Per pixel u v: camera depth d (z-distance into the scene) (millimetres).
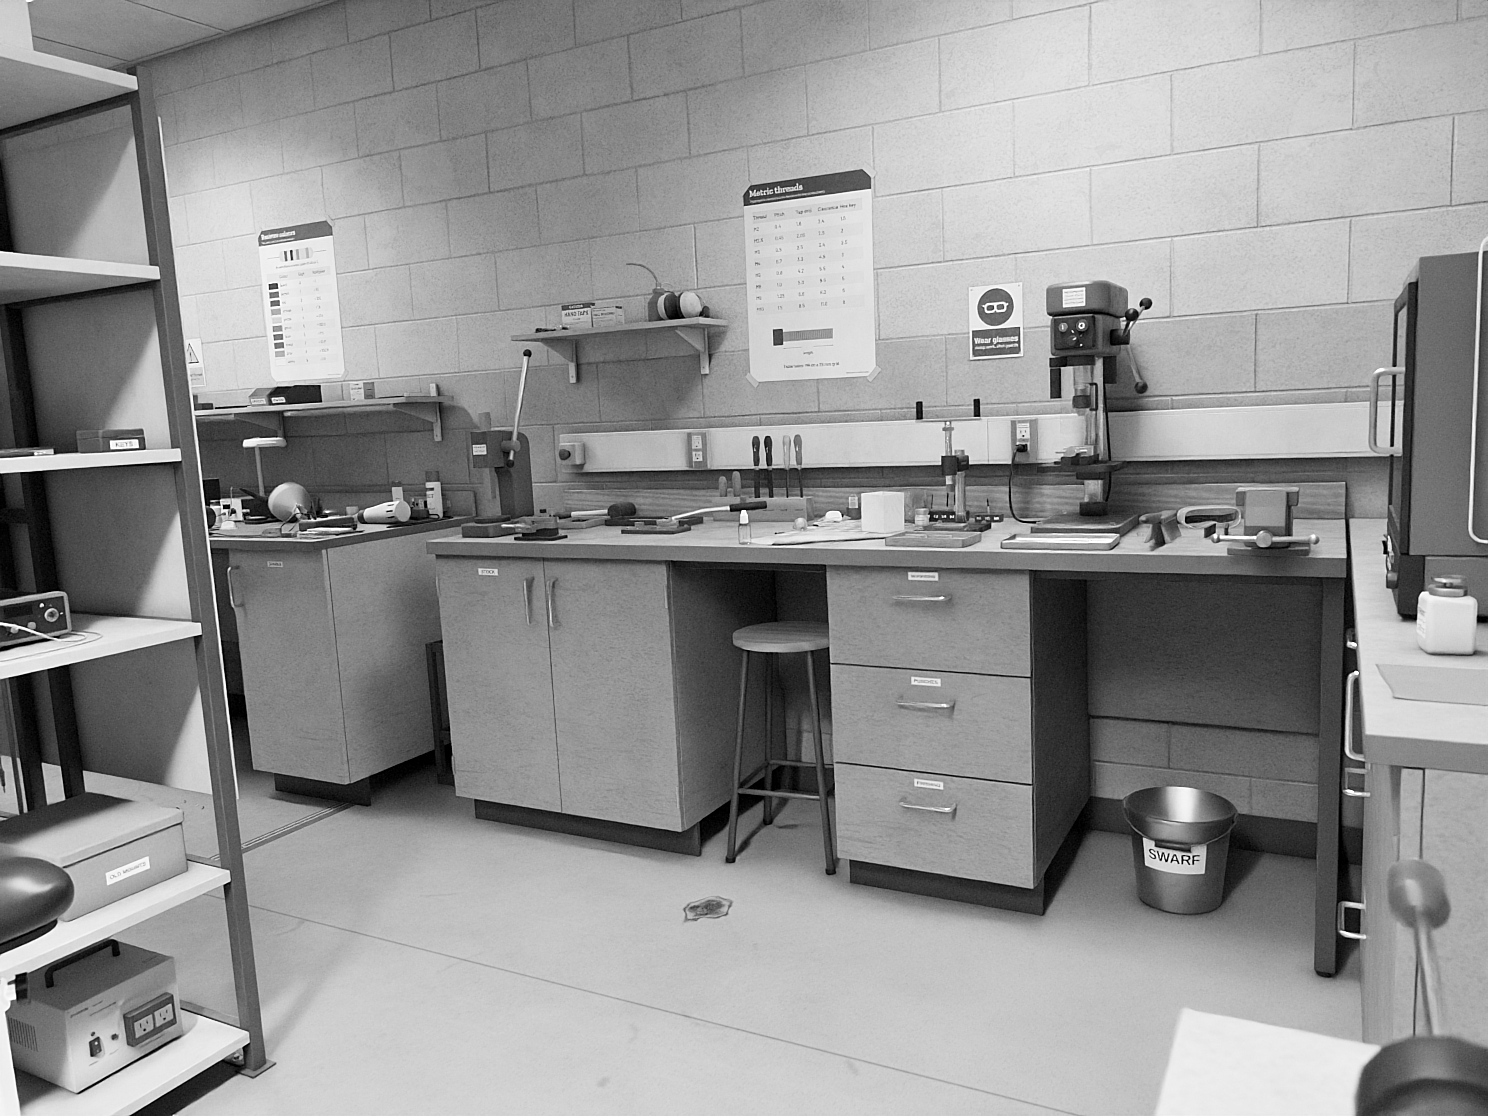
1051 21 2905
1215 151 2768
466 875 3054
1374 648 1406
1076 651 2933
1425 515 1517
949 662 2586
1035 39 2930
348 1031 2293
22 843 1954
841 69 3190
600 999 2370
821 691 3510
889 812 2715
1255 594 2837
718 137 3404
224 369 4620
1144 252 2879
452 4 3804
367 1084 2104
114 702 2251
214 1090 2109
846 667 2714
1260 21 2682
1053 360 2683
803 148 3279
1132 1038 2132
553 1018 2304
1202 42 2747
